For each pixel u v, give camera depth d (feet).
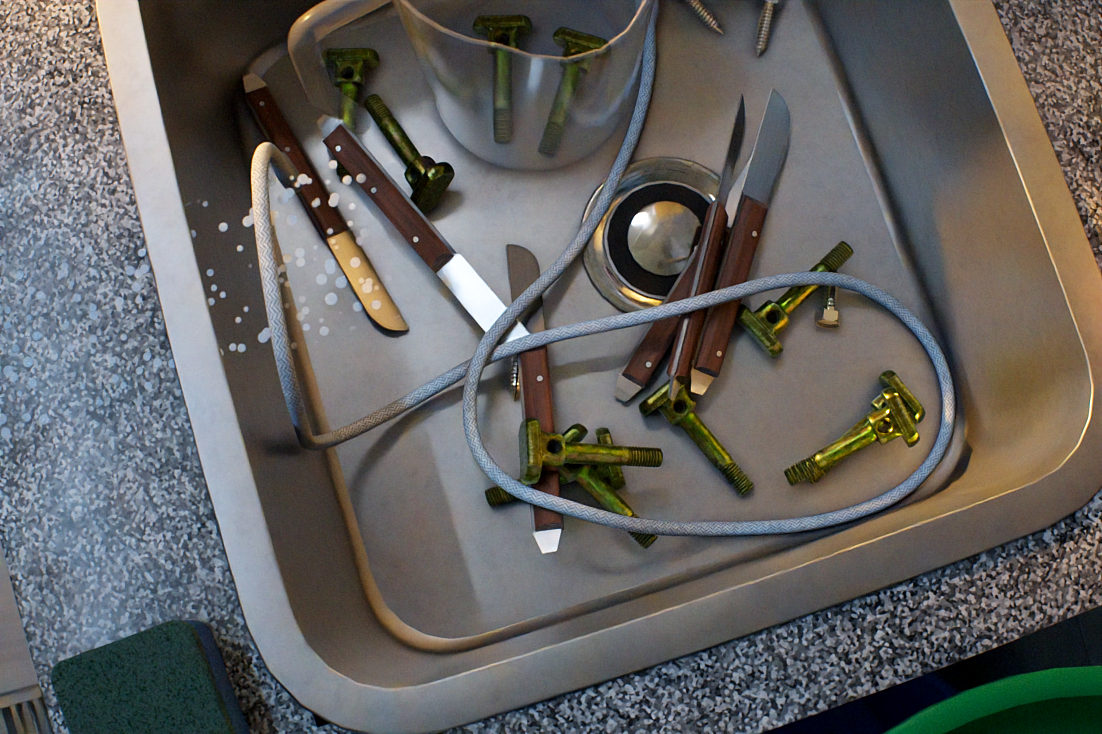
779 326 2.409
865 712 4.663
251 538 1.834
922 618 1.833
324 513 2.245
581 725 1.805
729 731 1.804
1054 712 1.881
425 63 2.546
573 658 1.810
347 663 1.901
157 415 1.875
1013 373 2.170
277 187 2.500
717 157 2.517
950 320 2.381
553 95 2.536
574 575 2.379
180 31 2.205
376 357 2.445
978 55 1.969
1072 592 1.840
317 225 2.457
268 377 2.149
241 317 2.086
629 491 2.406
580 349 2.451
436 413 2.428
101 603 1.826
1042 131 1.949
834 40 2.528
